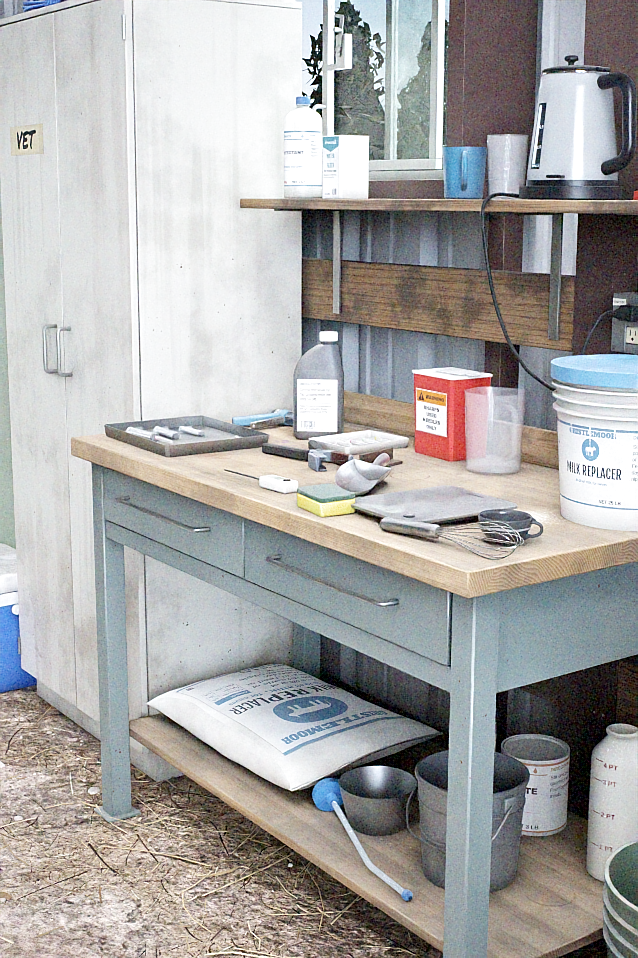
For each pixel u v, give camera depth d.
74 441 2.854
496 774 2.412
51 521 3.431
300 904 2.644
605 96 2.249
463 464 2.589
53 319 3.281
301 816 2.579
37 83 3.205
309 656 3.251
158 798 3.111
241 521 2.395
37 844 2.885
